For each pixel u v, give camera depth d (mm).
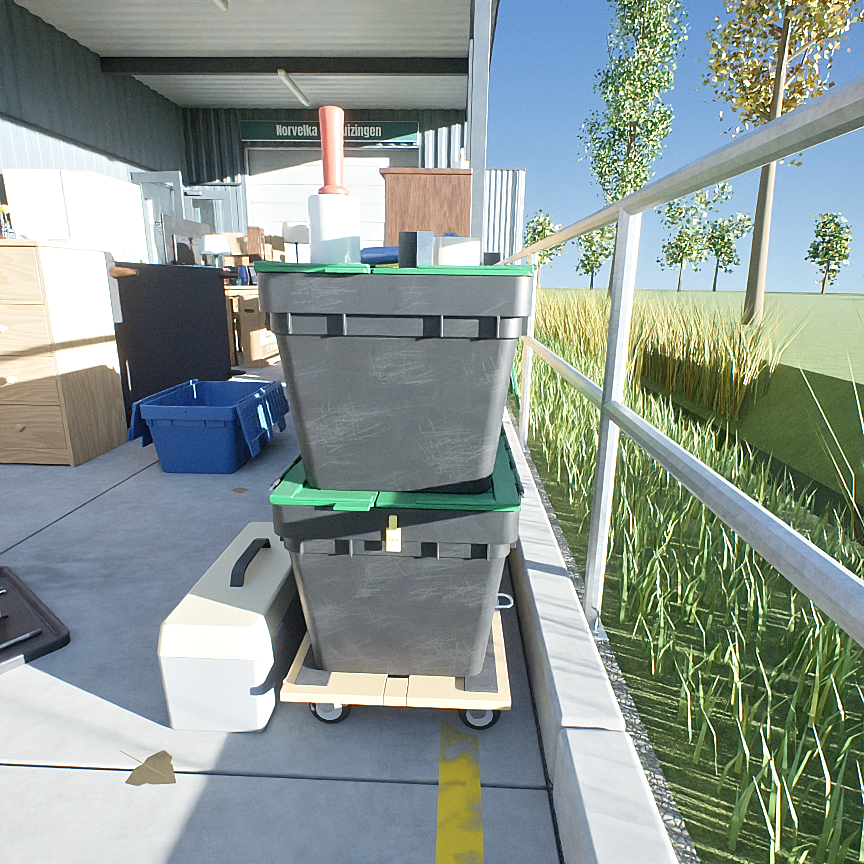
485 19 3280
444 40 6536
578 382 1465
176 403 2560
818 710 1085
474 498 873
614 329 1156
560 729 895
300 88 8245
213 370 3931
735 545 1713
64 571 1571
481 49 3321
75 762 954
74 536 1784
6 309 2260
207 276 3801
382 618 947
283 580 1126
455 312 780
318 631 963
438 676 1002
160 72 7196
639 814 735
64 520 1900
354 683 982
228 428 2293
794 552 530
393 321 798
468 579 910
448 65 7048
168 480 2291
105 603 1420
